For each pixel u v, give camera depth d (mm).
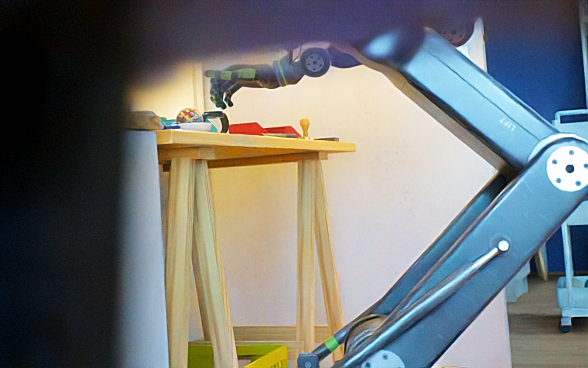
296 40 102
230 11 83
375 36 103
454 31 103
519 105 1559
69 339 95
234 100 3052
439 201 2799
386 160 2862
